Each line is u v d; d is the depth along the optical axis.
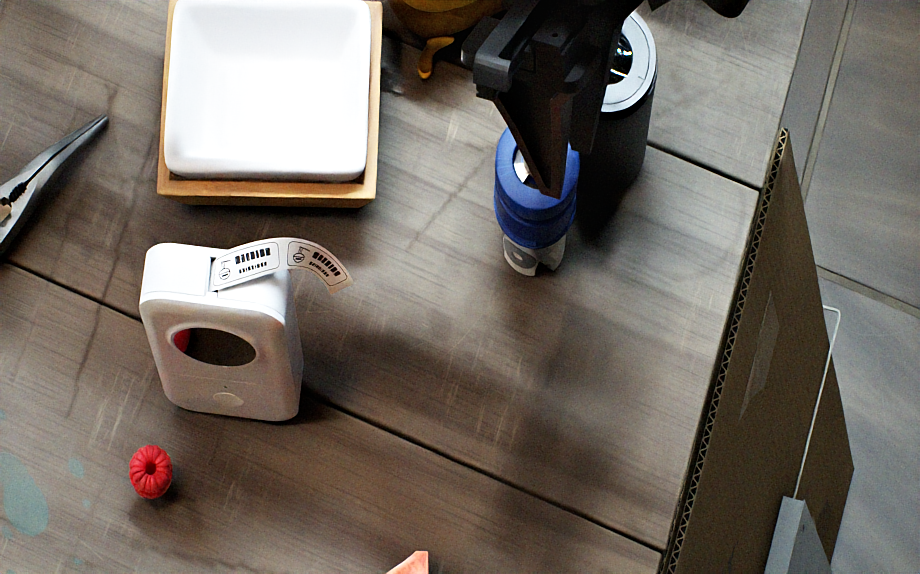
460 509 1.149
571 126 1.041
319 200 1.172
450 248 1.195
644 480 1.154
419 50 1.233
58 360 1.175
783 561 1.652
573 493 1.151
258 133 1.190
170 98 1.167
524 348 1.177
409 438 1.163
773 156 1.540
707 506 1.463
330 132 1.190
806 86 2.073
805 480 1.748
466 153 1.213
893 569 1.926
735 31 1.237
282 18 1.188
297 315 1.183
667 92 1.225
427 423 1.164
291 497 1.151
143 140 1.215
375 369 1.173
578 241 1.197
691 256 1.194
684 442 1.161
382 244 1.196
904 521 1.940
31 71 1.228
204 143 1.187
